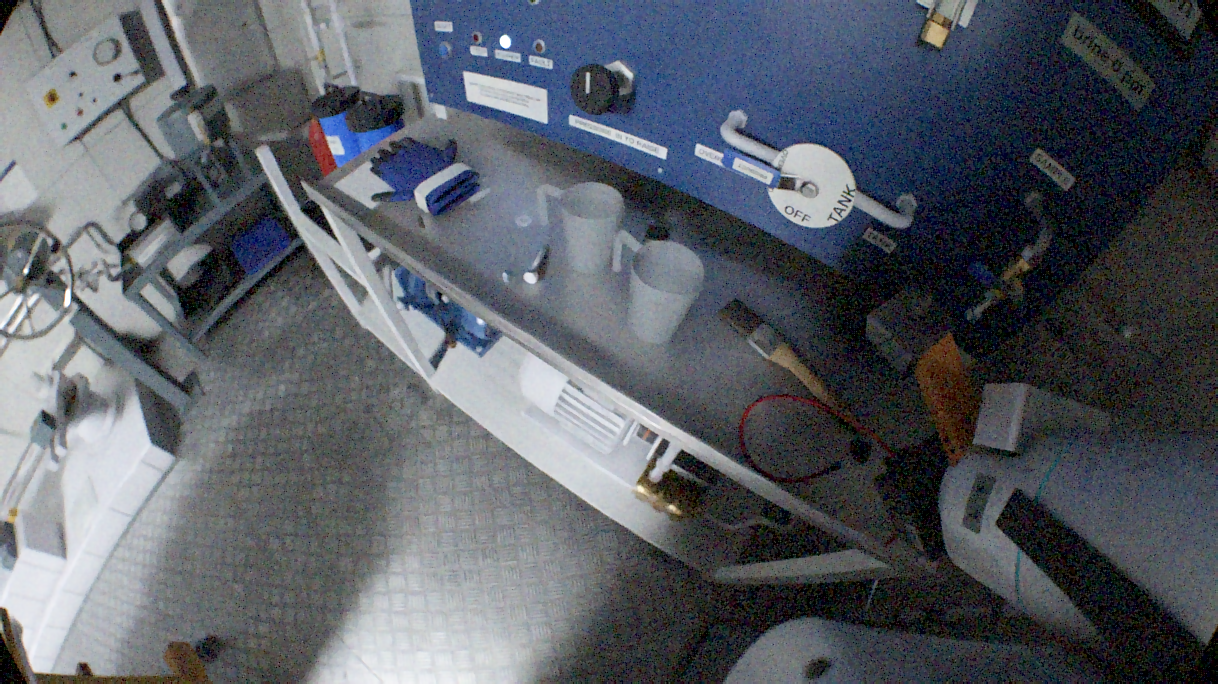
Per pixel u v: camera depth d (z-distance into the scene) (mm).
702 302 493
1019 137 231
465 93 644
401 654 839
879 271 447
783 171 353
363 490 1111
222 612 762
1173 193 178
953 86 249
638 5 379
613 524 1130
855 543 333
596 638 932
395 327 988
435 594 961
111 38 471
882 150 345
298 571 919
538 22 461
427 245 525
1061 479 90
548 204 585
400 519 1076
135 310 1151
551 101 562
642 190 619
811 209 363
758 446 389
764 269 536
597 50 455
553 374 1009
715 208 607
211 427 1134
